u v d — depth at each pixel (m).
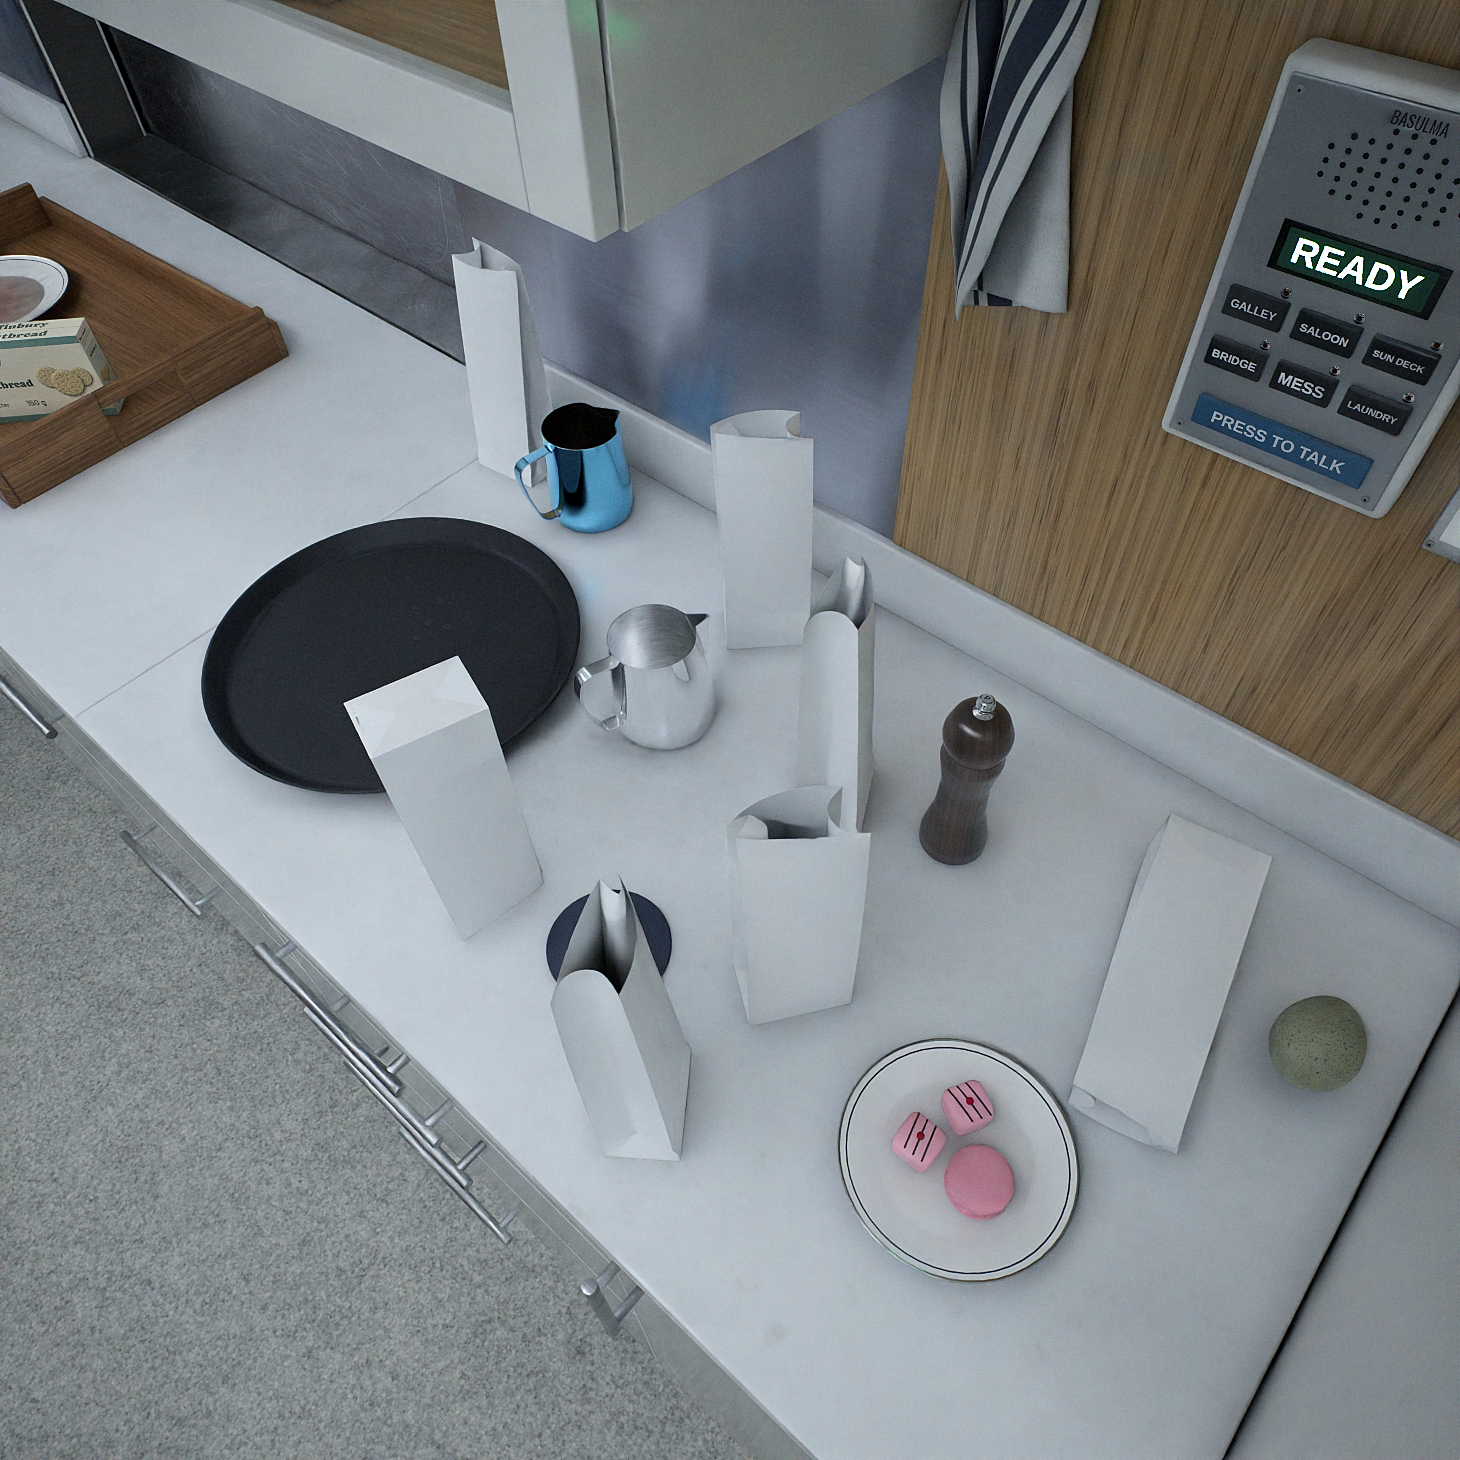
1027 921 0.873
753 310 0.970
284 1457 1.440
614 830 0.936
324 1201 1.639
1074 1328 0.694
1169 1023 0.771
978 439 0.886
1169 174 0.661
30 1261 1.597
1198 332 0.674
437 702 0.709
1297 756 0.867
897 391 0.915
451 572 1.134
